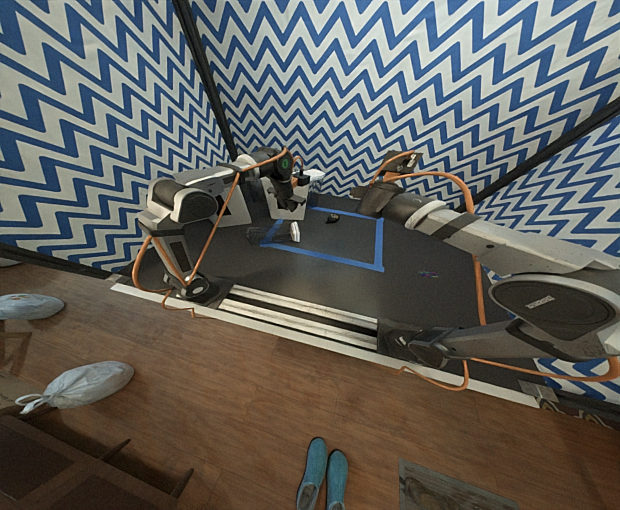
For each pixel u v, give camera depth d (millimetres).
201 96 632
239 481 664
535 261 134
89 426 747
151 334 1014
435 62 463
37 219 378
